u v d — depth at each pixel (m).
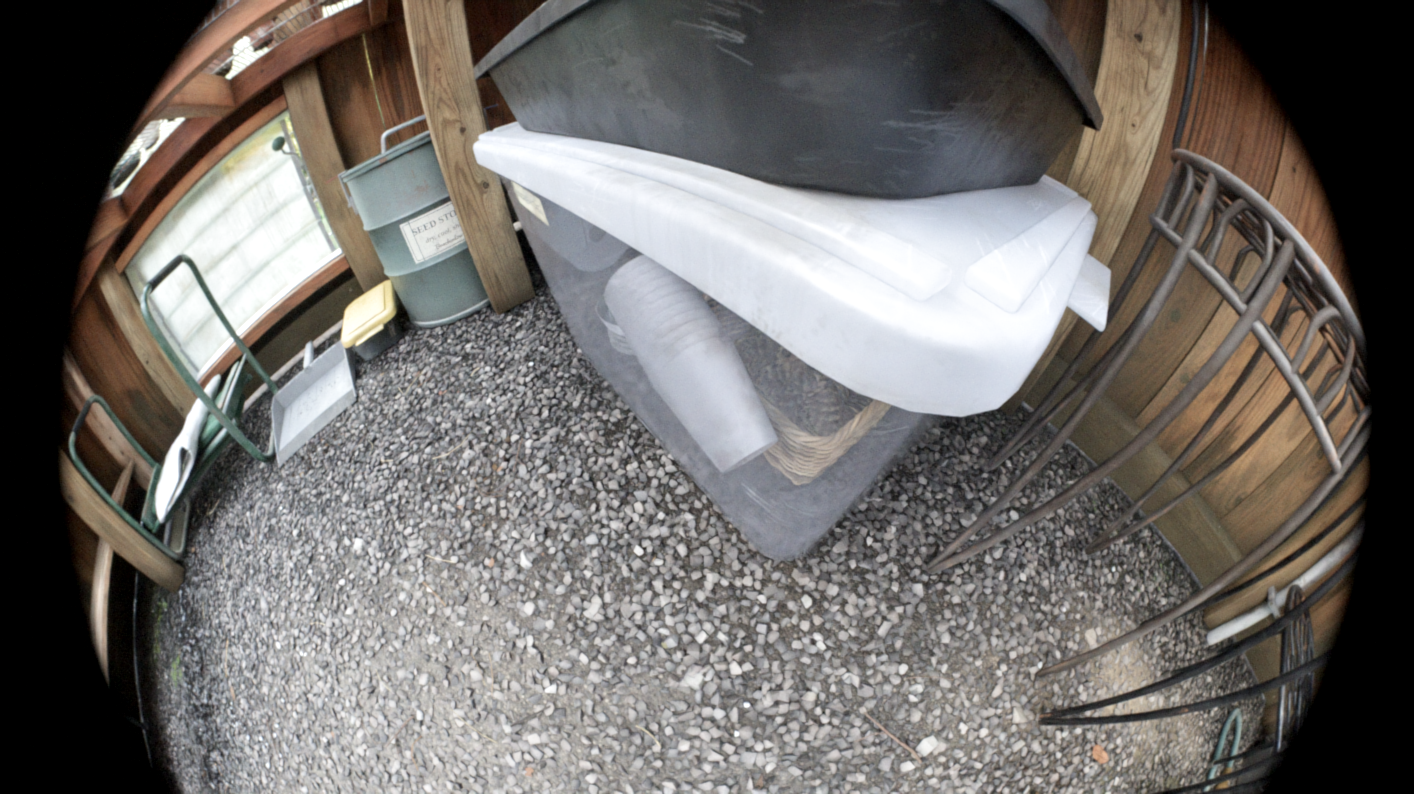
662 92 0.115
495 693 0.294
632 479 0.456
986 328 0.076
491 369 0.583
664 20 0.081
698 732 0.285
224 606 0.261
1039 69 0.073
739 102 0.096
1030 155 0.146
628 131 0.158
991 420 0.506
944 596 0.356
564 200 0.181
